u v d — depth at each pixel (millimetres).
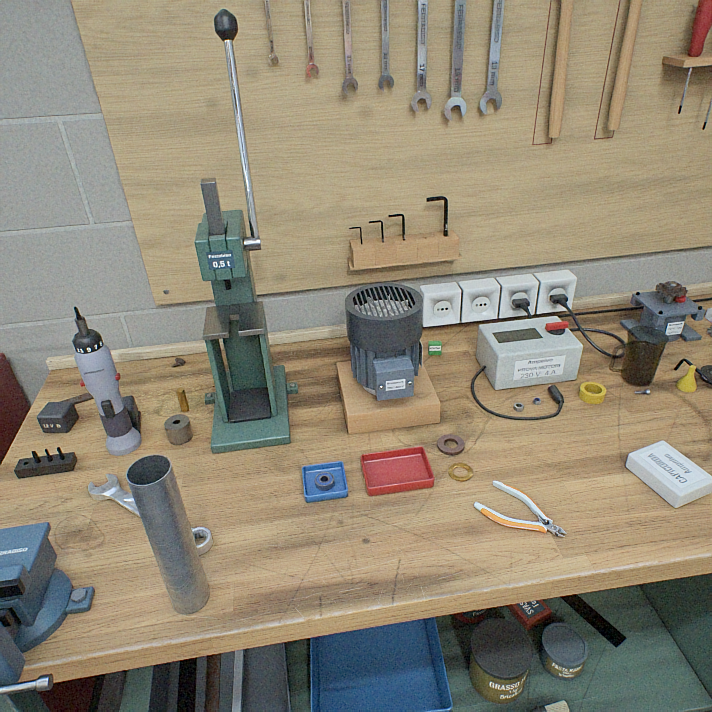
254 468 989
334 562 825
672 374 1159
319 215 1188
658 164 1238
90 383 947
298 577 807
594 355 1226
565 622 1494
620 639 1447
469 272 1333
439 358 1242
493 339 1138
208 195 864
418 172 1170
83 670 741
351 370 1141
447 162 1168
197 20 976
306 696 1370
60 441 1071
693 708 1318
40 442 1071
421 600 772
